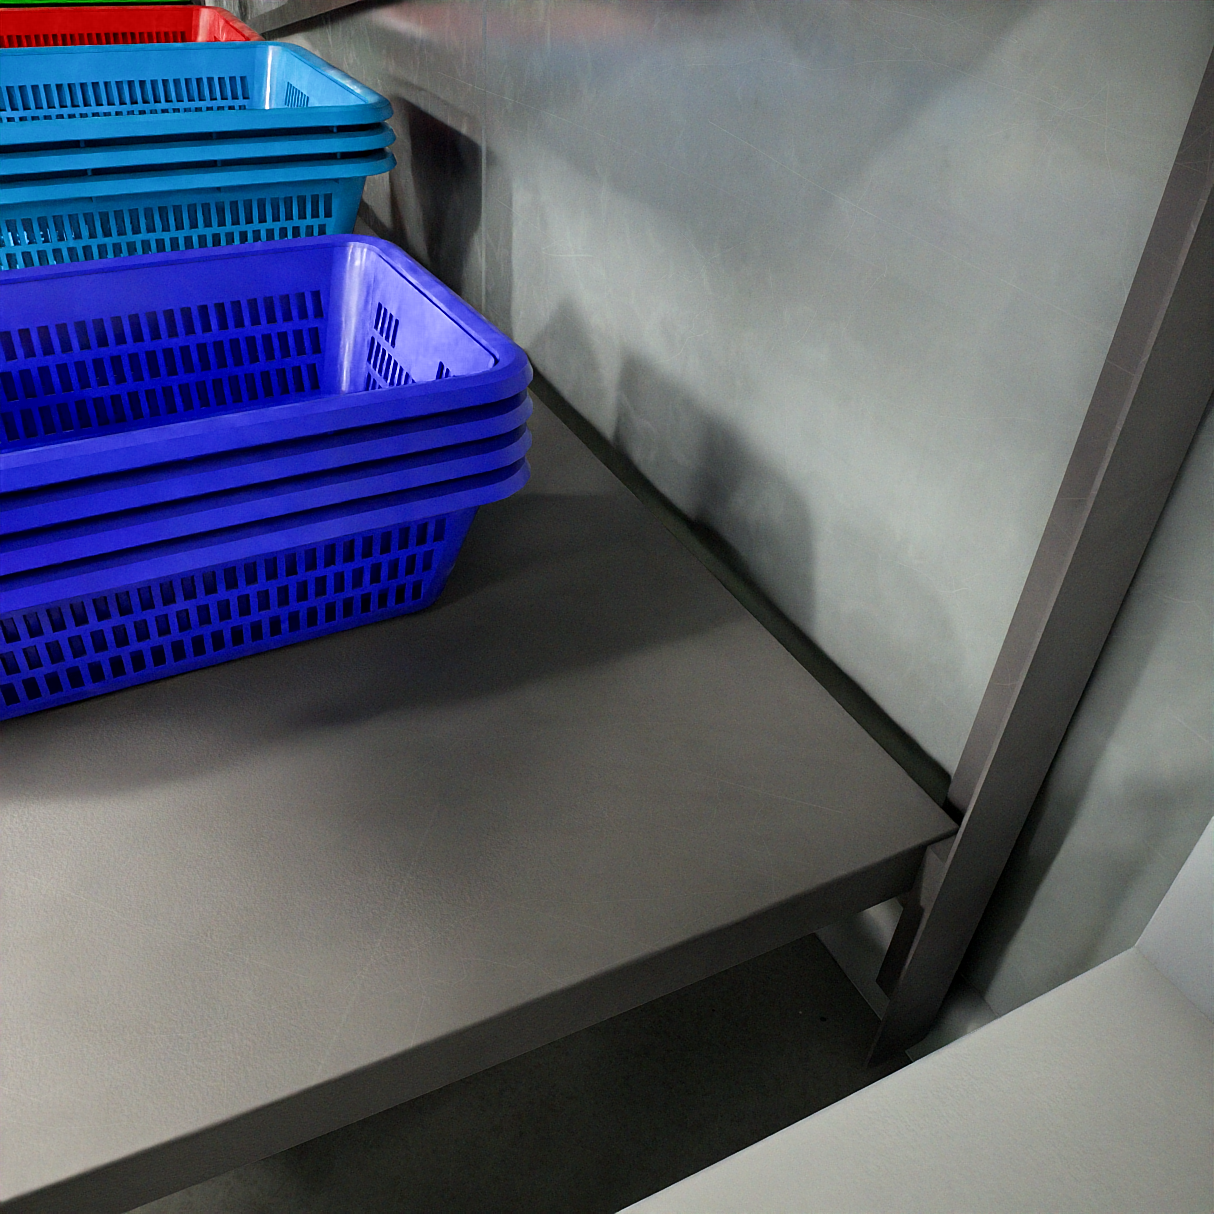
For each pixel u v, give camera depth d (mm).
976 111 360
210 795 387
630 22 547
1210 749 333
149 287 483
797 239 465
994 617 408
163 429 345
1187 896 244
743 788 409
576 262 669
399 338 495
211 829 374
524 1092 446
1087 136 323
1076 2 315
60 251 649
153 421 503
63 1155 277
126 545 354
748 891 369
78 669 408
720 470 568
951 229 383
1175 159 277
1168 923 250
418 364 479
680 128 528
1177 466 298
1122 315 303
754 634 491
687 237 545
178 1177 294
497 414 407
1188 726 338
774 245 481
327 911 349
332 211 710
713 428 565
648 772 413
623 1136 434
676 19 509
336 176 675
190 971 327
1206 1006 245
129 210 650
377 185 1028
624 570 527
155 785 389
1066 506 337
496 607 495
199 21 1145
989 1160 214
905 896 501
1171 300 254
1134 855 370
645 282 595
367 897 355
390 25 891
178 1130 286
